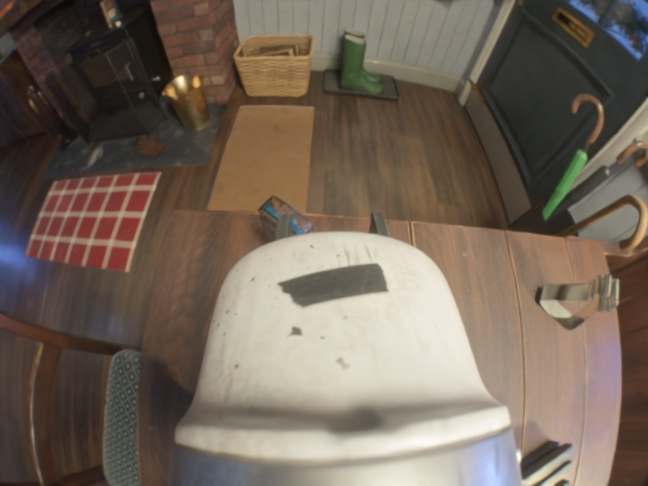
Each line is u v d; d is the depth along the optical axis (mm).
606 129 510
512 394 213
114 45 886
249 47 1374
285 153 1272
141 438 180
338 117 1410
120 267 992
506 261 276
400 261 64
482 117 1362
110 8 731
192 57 1096
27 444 527
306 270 60
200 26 931
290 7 1181
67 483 211
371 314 51
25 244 992
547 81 762
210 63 1147
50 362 289
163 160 1231
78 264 978
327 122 1387
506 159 1176
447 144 1387
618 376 206
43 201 1118
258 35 1360
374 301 54
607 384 204
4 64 612
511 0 774
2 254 943
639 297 382
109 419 372
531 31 746
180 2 783
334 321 50
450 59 1413
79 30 903
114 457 334
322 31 1345
